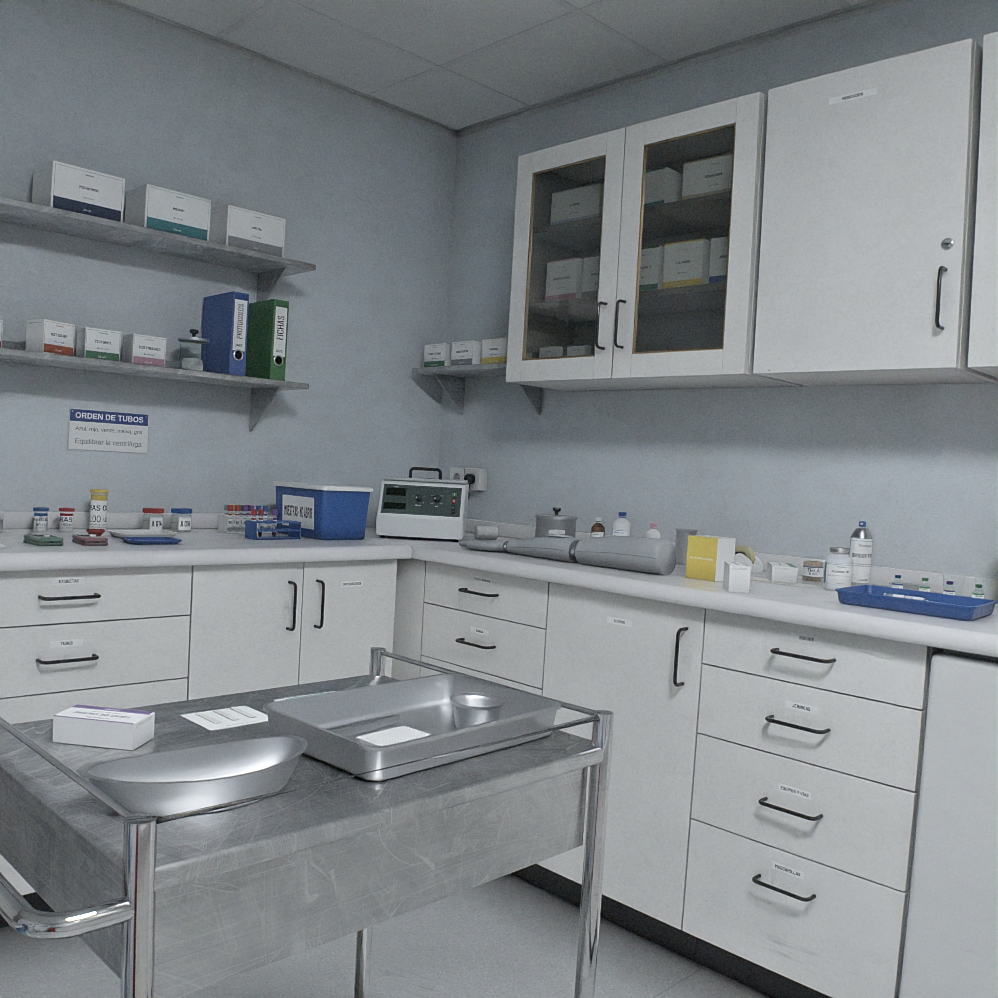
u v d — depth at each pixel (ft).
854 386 8.048
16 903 2.219
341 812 2.791
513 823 3.357
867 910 5.942
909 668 5.796
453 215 11.866
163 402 9.362
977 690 5.443
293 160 10.214
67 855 2.771
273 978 6.565
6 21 8.058
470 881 3.217
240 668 8.031
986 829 5.381
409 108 11.111
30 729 3.386
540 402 10.691
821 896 6.173
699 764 6.891
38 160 8.351
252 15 8.874
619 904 7.678
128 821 2.287
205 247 8.843
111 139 8.803
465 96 10.652
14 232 8.255
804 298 7.303
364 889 2.879
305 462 10.587
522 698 3.883
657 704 7.174
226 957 2.540
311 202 10.412
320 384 10.660
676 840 7.020
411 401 11.608
